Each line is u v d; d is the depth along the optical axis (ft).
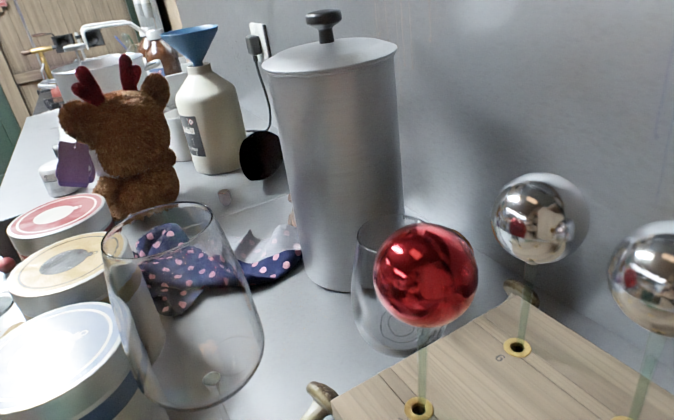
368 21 2.017
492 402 1.028
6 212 2.852
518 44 1.355
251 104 4.079
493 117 1.538
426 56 1.744
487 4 1.409
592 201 1.302
